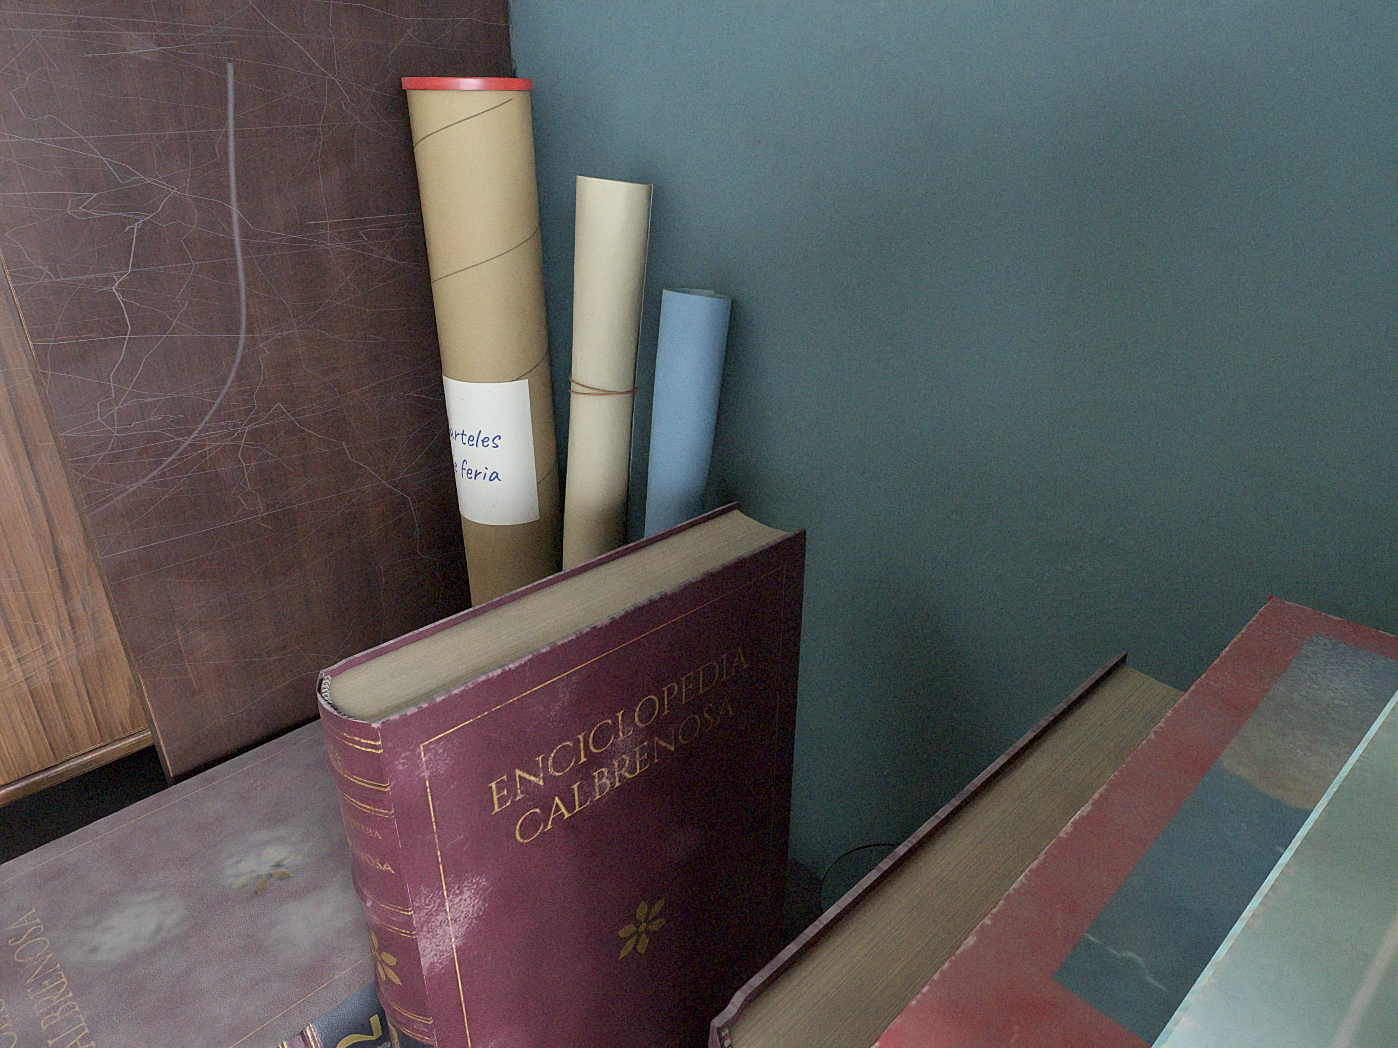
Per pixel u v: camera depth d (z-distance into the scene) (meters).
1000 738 0.430
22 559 0.539
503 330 0.506
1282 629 0.218
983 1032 0.125
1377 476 0.290
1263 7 0.275
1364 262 0.276
